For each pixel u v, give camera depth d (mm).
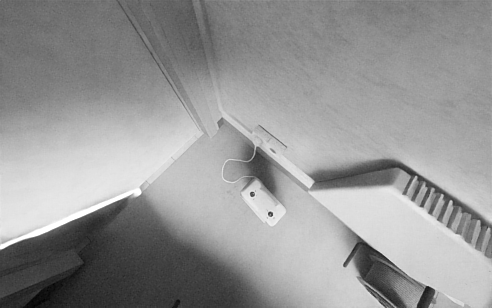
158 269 831
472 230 287
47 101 378
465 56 182
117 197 844
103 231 872
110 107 503
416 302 640
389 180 319
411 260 485
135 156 744
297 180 930
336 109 361
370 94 286
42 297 753
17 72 315
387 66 238
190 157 1017
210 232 894
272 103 516
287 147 688
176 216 911
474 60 180
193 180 975
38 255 676
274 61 380
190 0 398
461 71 193
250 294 818
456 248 307
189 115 866
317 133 474
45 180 495
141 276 819
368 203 406
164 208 920
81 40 355
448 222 293
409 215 329
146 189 947
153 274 824
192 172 989
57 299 776
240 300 808
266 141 689
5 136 361
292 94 422
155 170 964
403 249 466
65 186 562
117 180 755
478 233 292
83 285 797
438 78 211
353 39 242
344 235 921
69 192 591
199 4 382
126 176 788
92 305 775
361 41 237
